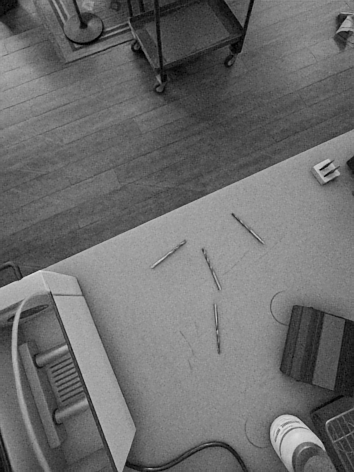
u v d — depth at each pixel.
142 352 0.479
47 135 1.588
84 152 1.564
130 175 1.532
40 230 1.455
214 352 0.480
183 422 0.455
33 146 1.571
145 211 1.484
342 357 0.431
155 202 1.496
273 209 0.542
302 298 0.503
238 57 1.725
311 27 1.786
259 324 0.491
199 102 1.646
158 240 0.526
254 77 1.691
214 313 0.495
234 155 1.565
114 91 1.661
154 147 1.574
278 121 1.619
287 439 0.393
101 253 0.520
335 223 0.536
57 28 1.764
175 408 0.459
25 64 1.703
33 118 1.614
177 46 1.530
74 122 1.609
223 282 0.508
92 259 0.517
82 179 1.525
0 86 1.664
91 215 1.476
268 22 1.792
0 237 1.446
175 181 1.526
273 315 0.495
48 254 1.426
